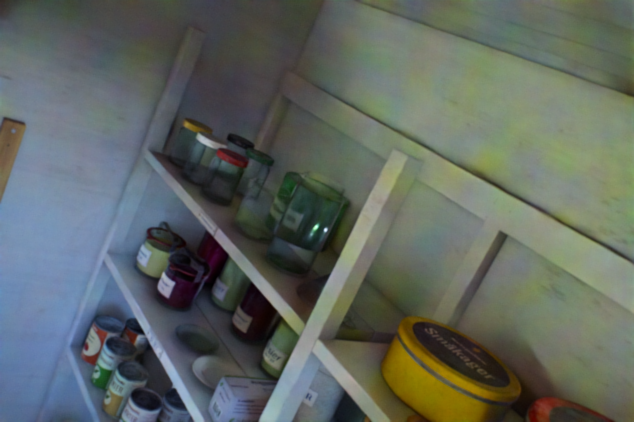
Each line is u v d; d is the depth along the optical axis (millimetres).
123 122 1435
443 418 819
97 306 1568
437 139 1224
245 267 1072
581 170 994
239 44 1508
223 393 1077
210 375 1207
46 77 1298
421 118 1265
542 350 986
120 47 1355
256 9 1492
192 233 1681
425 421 804
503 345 1037
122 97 1407
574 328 955
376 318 1097
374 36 1418
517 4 732
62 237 1479
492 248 1059
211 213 1221
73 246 1505
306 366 921
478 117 1161
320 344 898
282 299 982
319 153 1486
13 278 1456
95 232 1521
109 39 1335
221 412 1068
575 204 991
